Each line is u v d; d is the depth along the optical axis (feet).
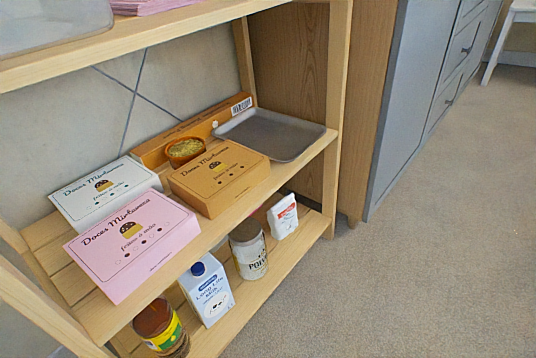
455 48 3.545
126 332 2.440
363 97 2.378
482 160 4.327
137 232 1.573
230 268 2.829
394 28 1.983
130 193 1.853
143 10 1.222
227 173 1.905
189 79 2.535
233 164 1.977
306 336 2.654
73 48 0.873
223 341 2.313
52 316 1.086
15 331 2.163
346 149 2.785
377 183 2.900
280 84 2.873
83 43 0.914
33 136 1.819
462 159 4.388
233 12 1.229
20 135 1.767
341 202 3.239
